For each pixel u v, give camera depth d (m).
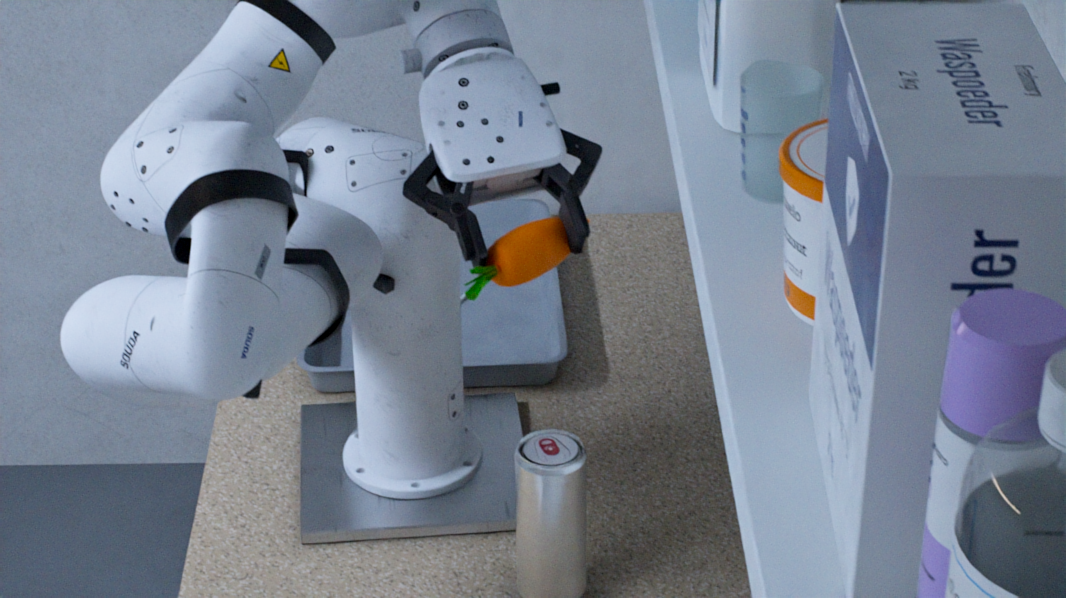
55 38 3.027
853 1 1.617
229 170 1.380
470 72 1.565
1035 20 1.271
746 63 1.366
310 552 1.708
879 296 0.858
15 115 3.089
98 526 3.267
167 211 1.406
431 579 1.675
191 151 1.385
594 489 1.785
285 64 1.496
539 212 2.188
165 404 1.503
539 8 2.142
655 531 1.731
